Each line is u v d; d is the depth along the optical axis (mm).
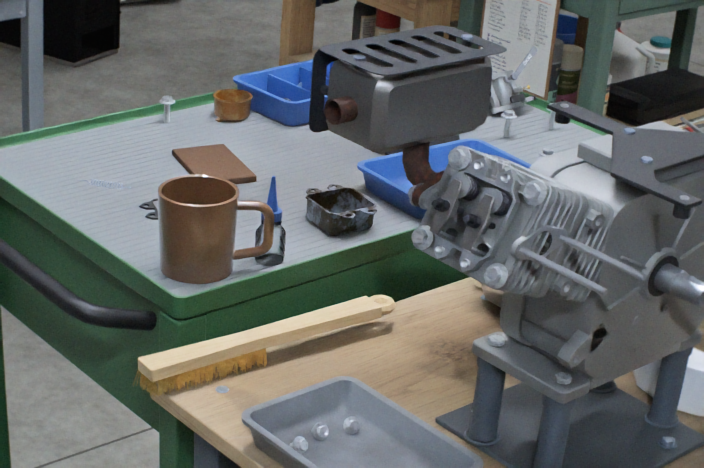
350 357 1467
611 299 1202
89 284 1633
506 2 3318
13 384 2808
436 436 1284
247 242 1588
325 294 1572
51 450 2613
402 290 1653
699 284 1204
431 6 3583
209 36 4893
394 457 1303
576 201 1111
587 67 3227
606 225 1156
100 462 2592
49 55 4549
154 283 1459
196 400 1372
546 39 3255
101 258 1531
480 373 1299
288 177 1759
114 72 4503
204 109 1952
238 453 1303
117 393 1651
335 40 4940
